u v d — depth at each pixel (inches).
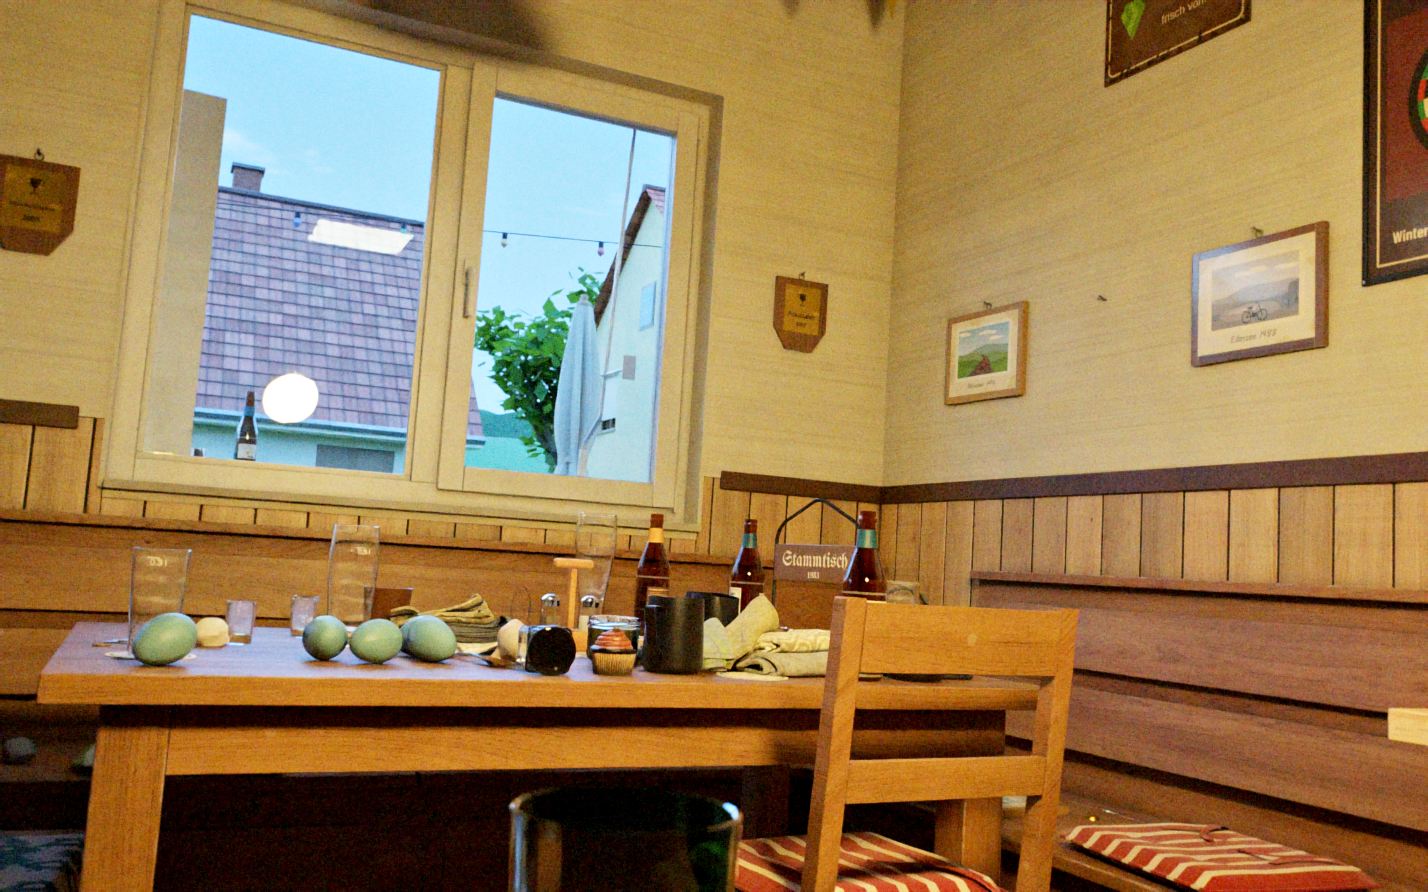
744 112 130.14
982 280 121.81
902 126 138.20
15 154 99.80
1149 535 98.37
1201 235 96.47
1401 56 81.77
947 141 129.77
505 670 64.03
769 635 72.43
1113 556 101.76
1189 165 98.33
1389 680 76.89
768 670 69.76
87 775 84.33
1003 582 112.97
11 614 96.93
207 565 103.08
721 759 66.11
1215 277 93.86
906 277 134.39
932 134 132.50
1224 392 92.87
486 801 96.14
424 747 59.22
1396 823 74.36
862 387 134.52
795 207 132.19
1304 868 71.09
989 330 118.84
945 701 70.37
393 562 110.24
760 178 130.50
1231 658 88.07
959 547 120.95
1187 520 94.99
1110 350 104.44
